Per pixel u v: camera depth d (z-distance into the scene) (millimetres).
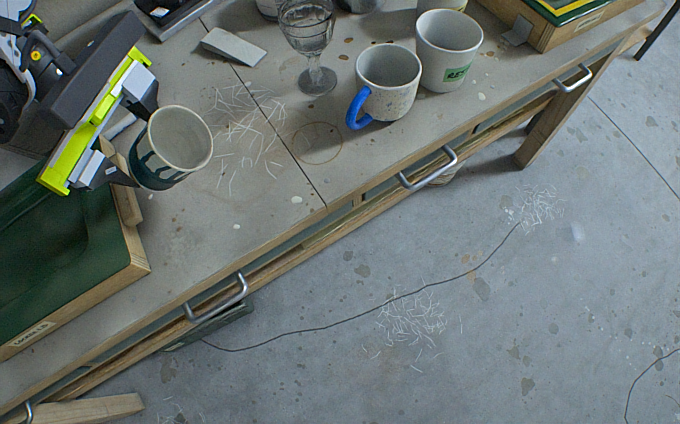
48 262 418
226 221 465
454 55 439
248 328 1232
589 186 1351
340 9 609
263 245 458
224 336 1225
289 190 476
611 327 1134
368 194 585
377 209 949
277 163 492
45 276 410
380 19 593
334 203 476
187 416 1121
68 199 453
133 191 455
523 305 1198
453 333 1184
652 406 1003
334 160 489
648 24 1738
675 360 1053
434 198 1373
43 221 443
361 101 433
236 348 1207
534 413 1054
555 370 1102
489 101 513
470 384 1114
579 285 1205
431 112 510
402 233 1330
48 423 688
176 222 469
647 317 1130
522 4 517
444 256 1287
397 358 1166
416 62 446
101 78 254
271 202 471
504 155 1426
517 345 1148
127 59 349
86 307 416
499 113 624
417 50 480
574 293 1196
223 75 564
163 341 858
